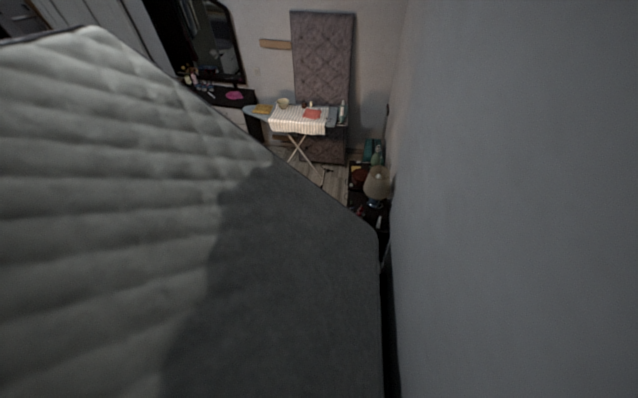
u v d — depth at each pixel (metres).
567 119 0.481
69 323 0.779
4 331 0.727
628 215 0.378
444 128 1.061
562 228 0.465
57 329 0.765
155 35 3.094
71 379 0.743
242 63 3.120
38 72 1.038
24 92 0.979
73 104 1.051
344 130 3.232
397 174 2.036
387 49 2.795
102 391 0.763
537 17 0.601
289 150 3.782
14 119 0.933
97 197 0.942
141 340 0.844
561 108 0.497
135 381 0.808
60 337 0.762
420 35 1.743
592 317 0.413
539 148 0.533
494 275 0.636
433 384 0.986
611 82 0.422
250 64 3.111
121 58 1.263
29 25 4.199
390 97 3.022
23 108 0.958
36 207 0.852
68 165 0.942
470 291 0.741
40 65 1.051
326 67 2.858
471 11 0.952
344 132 3.247
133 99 1.201
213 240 1.115
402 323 1.496
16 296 0.759
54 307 0.782
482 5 0.873
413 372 1.239
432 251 1.067
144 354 0.834
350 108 3.287
